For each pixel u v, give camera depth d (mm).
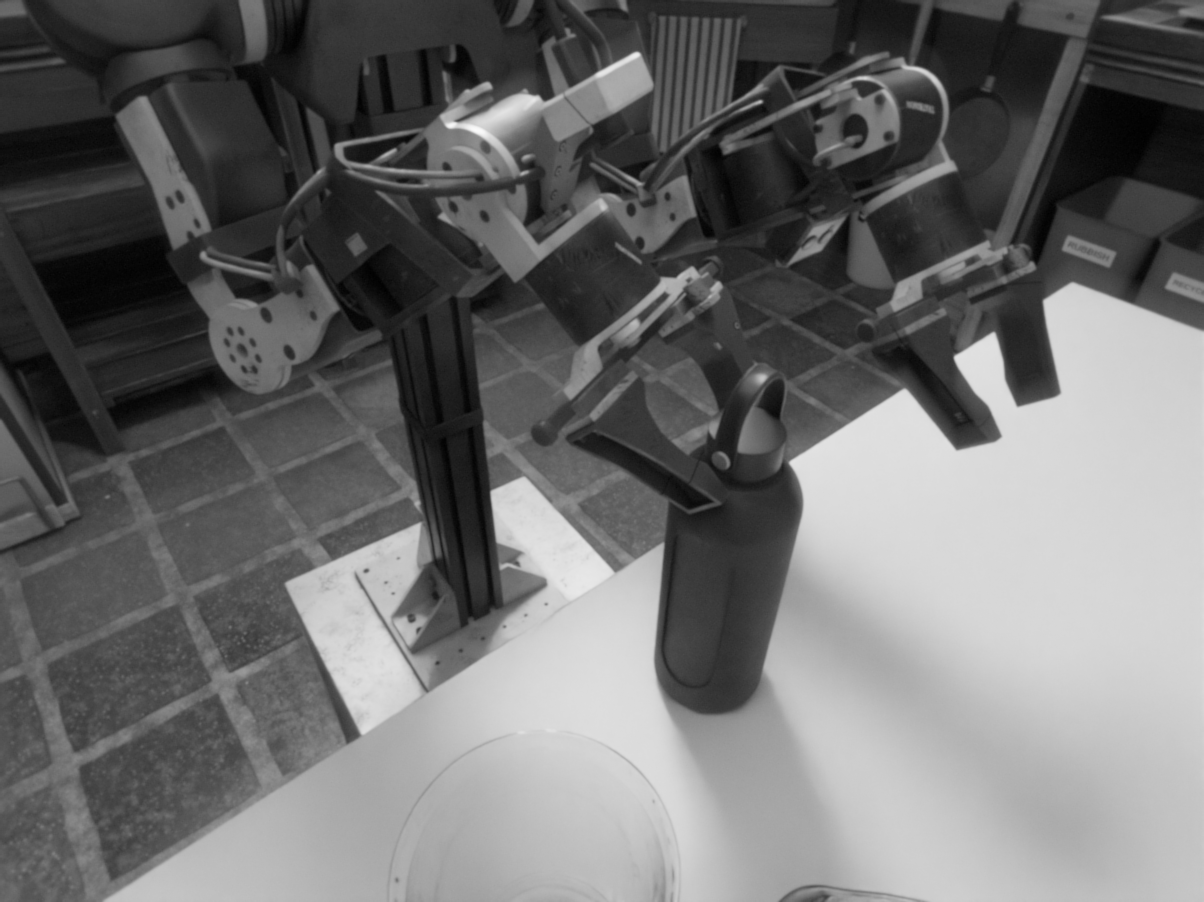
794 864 453
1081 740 516
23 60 1415
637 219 569
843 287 2613
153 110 445
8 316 2117
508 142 352
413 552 1032
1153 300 1864
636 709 527
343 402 2079
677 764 498
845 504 683
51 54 1433
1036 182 1975
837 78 460
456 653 913
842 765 500
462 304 683
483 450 797
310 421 2011
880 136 440
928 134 454
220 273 478
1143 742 516
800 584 613
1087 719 528
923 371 452
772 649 566
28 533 1652
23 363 2174
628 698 533
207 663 1457
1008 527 665
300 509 1766
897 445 747
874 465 724
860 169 462
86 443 1929
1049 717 529
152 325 2051
